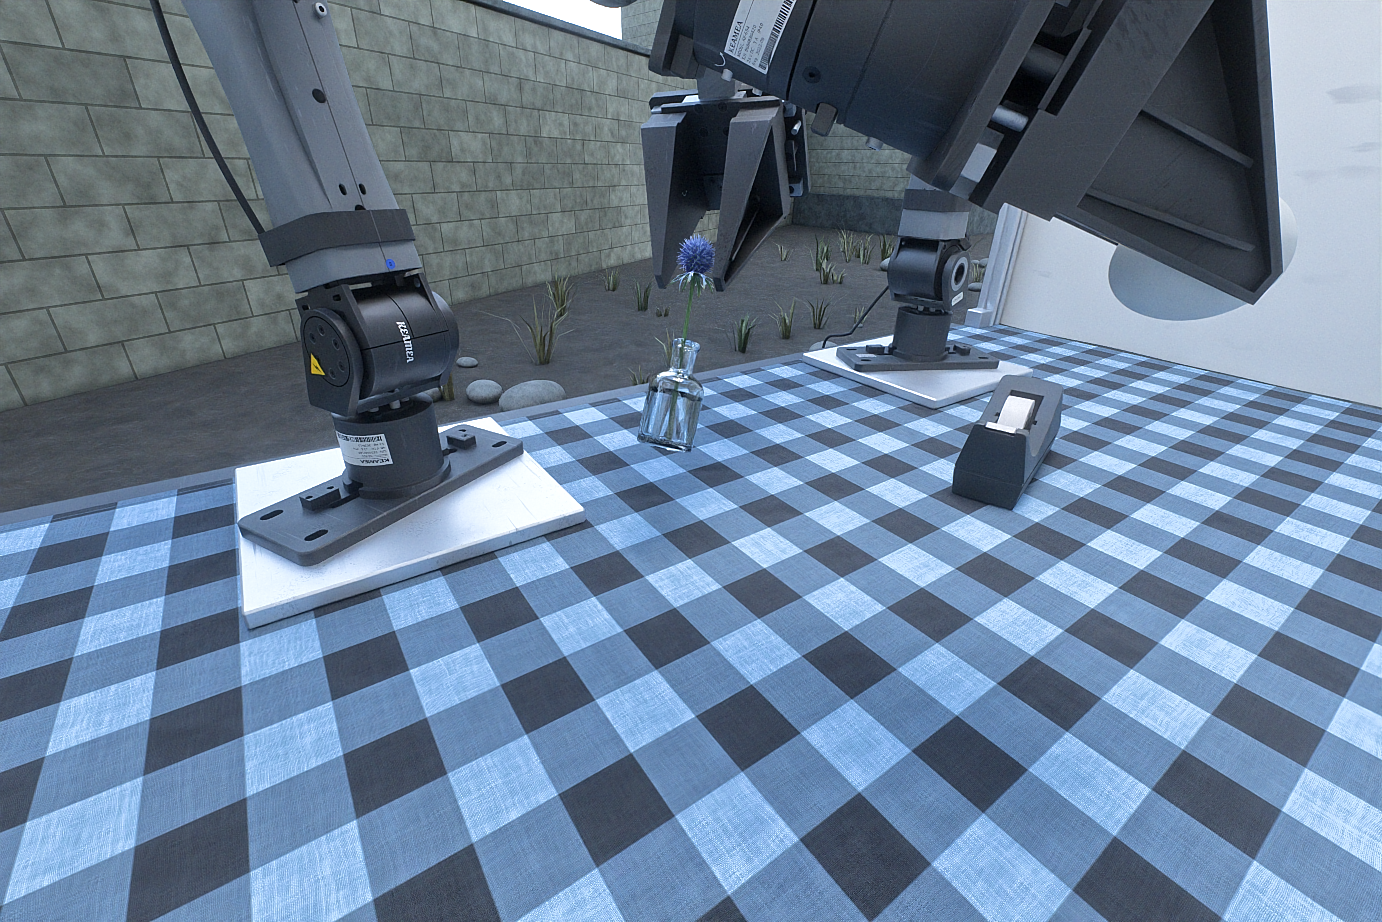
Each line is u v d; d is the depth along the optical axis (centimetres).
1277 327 74.2
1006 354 85.1
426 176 396.9
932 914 21.0
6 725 27.0
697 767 25.9
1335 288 69.4
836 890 21.6
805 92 20.1
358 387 36.4
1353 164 66.1
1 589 35.2
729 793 24.9
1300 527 44.8
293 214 33.2
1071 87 15.9
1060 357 84.4
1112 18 15.1
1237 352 77.8
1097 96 15.6
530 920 20.6
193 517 42.6
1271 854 23.1
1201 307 20.1
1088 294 90.4
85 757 25.7
